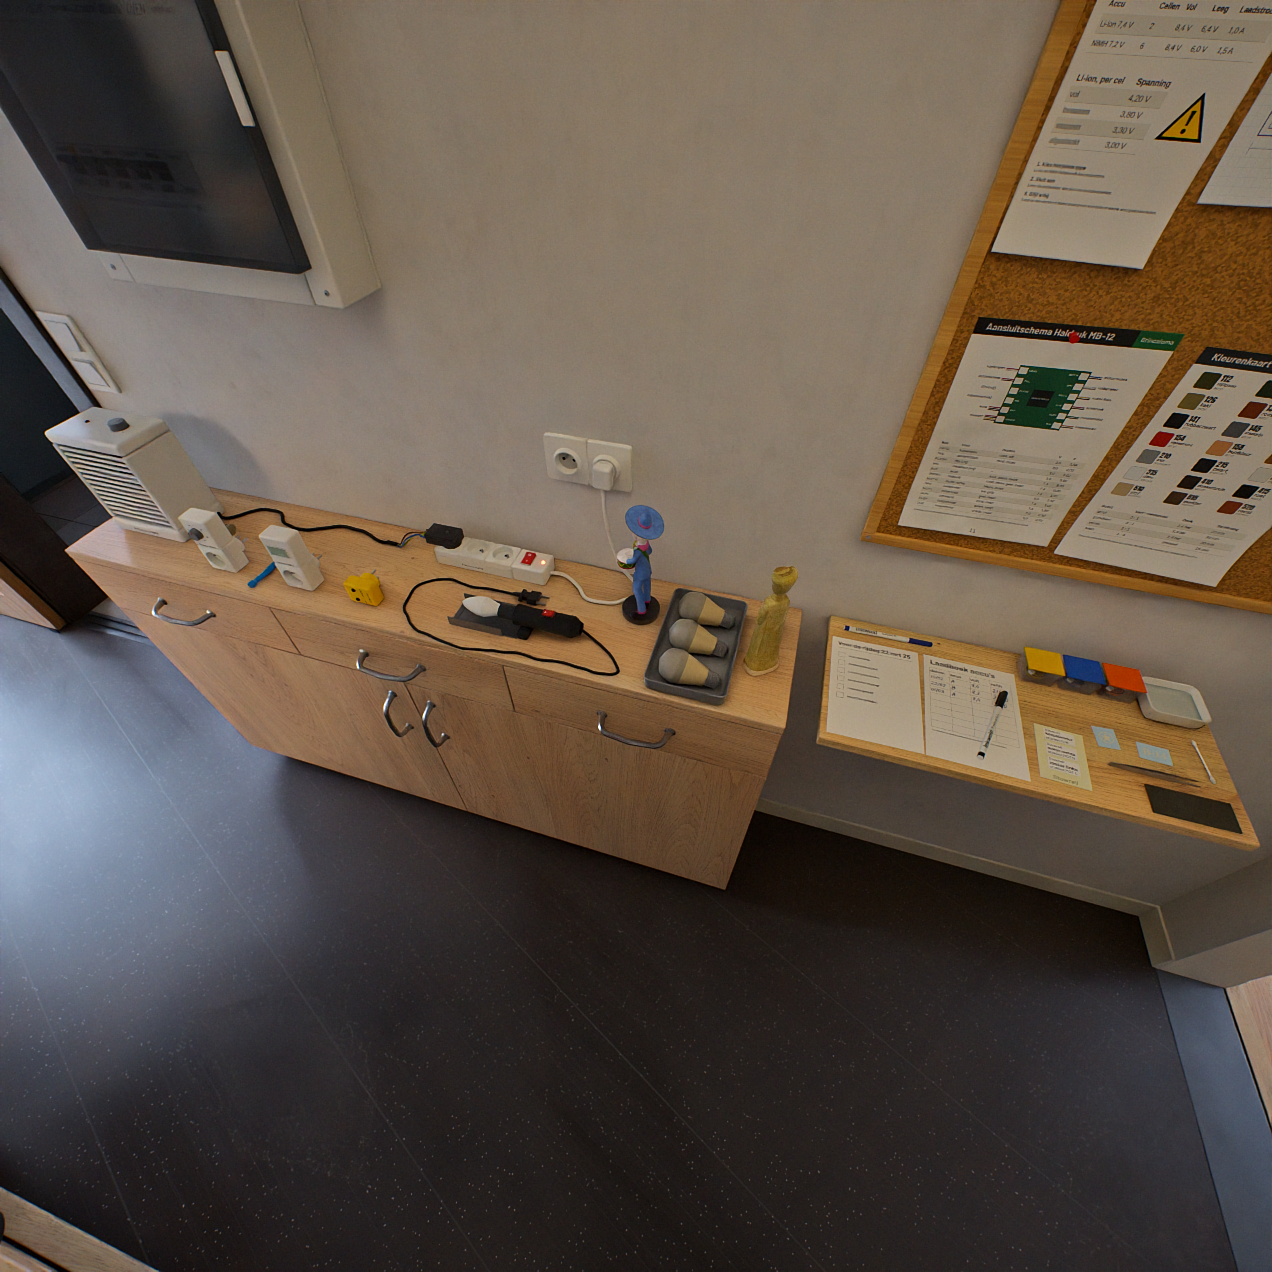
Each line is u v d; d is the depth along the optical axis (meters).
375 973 1.422
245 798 1.728
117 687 2.000
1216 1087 1.281
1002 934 1.488
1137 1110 1.254
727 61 0.588
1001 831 1.432
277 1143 1.211
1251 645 0.882
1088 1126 1.236
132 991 1.394
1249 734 1.003
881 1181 1.177
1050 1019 1.365
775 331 0.758
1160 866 1.347
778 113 0.605
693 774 1.107
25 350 2.561
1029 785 0.848
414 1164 1.191
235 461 1.262
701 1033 1.343
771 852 1.627
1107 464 0.746
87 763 1.803
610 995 1.393
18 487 2.641
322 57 0.685
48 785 1.753
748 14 0.560
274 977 1.415
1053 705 0.944
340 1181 1.173
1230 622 0.866
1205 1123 1.240
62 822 1.675
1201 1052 1.323
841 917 1.513
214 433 1.216
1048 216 0.592
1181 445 0.706
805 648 1.167
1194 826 0.808
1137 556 0.818
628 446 0.945
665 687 0.939
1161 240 0.582
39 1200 1.153
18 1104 1.252
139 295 1.014
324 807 1.710
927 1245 1.117
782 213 0.665
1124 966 1.440
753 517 0.977
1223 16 0.475
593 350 0.848
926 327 0.705
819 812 1.623
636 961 1.442
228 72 0.616
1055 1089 1.277
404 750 1.446
